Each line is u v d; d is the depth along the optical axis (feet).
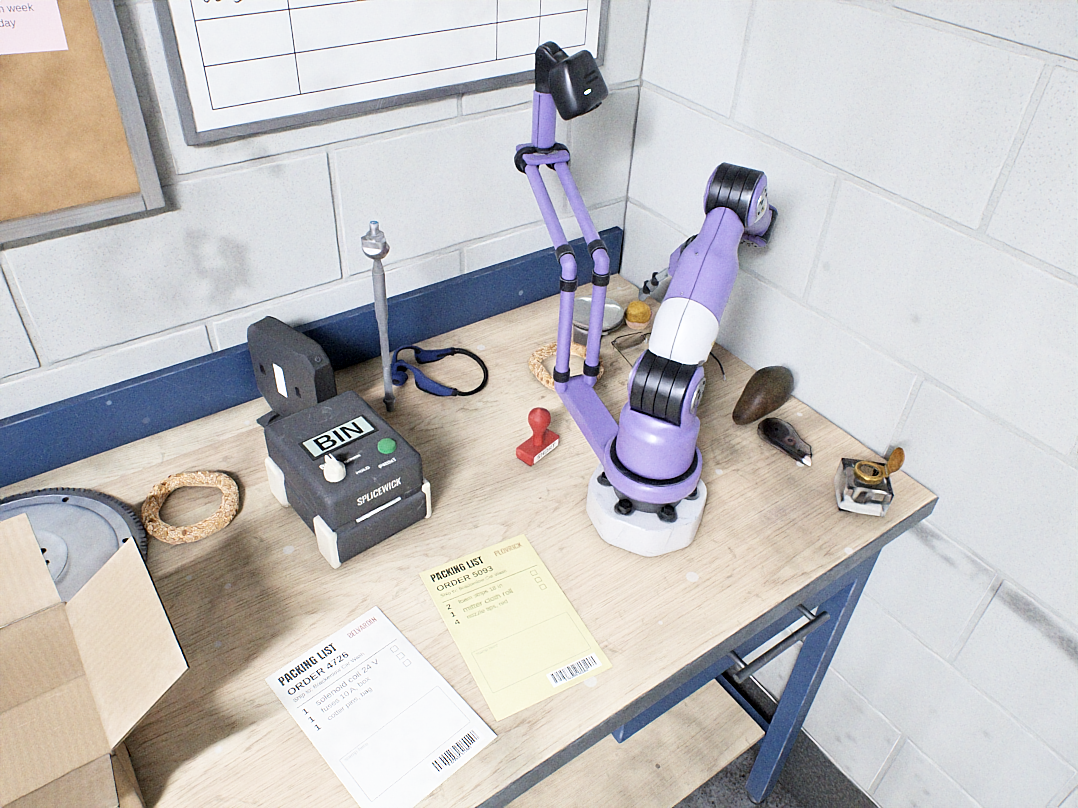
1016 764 3.928
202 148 3.308
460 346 4.426
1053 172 2.921
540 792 4.792
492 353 4.389
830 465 3.823
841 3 3.365
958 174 3.203
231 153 3.386
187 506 3.463
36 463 3.529
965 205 3.222
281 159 3.535
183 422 3.845
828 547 3.435
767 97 3.818
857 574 3.946
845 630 4.588
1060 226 2.962
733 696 5.379
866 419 3.973
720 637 3.071
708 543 3.425
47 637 2.658
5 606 2.551
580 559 3.330
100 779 2.116
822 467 3.811
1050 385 3.183
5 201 2.957
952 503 3.731
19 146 2.891
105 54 2.873
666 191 4.585
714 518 3.535
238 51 3.162
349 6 3.316
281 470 3.343
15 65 2.760
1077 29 2.714
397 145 3.810
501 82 3.907
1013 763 3.941
